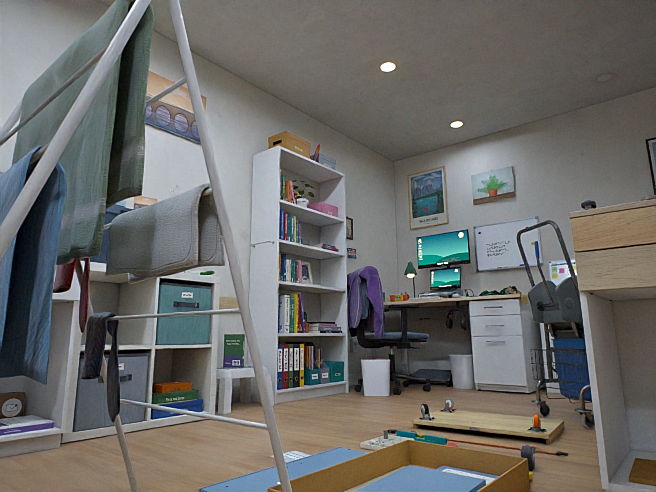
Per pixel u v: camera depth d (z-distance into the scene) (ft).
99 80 1.845
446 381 13.424
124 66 2.545
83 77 2.540
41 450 5.722
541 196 13.354
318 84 11.739
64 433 6.108
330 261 12.512
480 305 11.856
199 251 2.475
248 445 5.971
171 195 9.417
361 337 11.947
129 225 2.721
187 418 7.556
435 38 9.938
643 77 11.467
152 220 2.581
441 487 3.558
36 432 5.625
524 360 10.958
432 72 11.228
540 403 7.826
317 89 11.977
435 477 3.812
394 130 14.399
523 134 13.974
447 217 15.153
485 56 10.589
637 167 11.889
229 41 9.999
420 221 15.824
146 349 7.352
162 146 9.406
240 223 10.769
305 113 13.258
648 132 11.845
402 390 11.894
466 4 8.914
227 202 10.548
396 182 16.754
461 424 6.615
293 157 11.333
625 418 4.629
